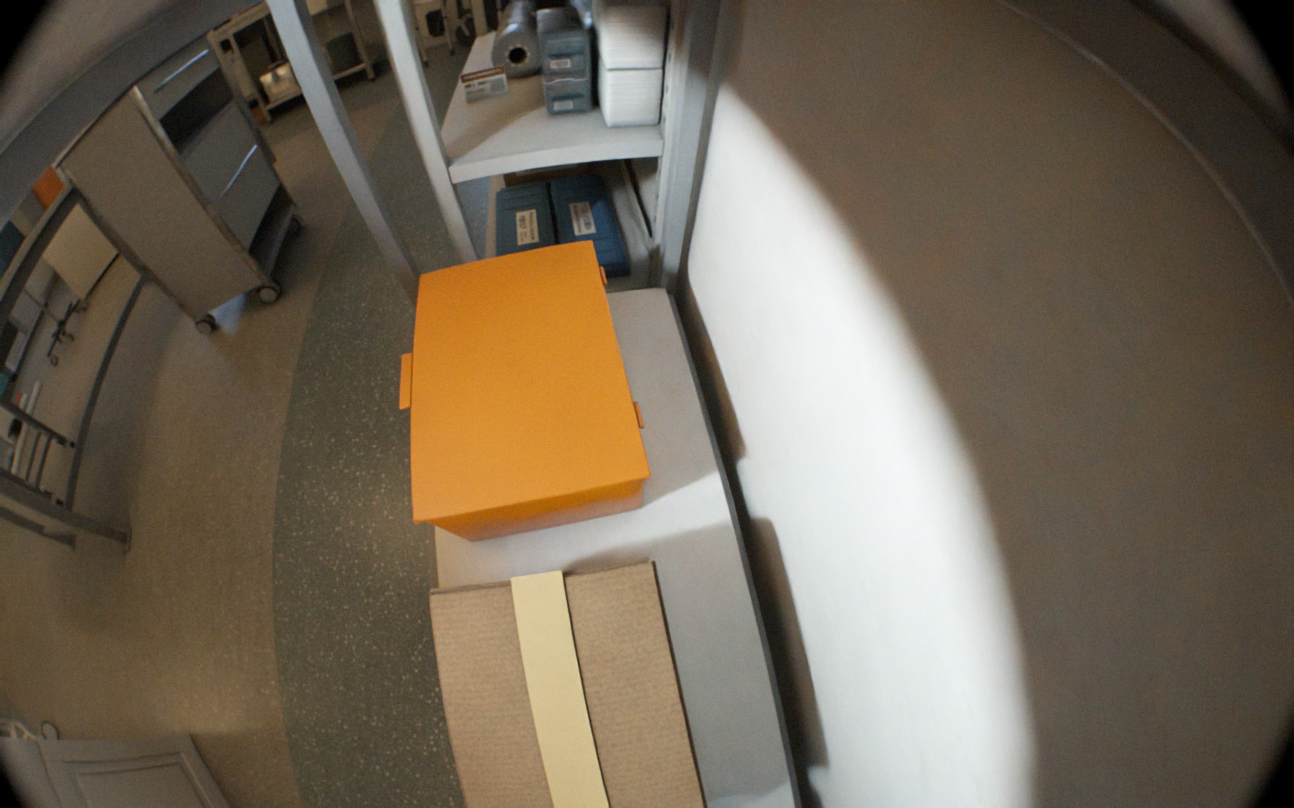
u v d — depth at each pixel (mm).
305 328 980
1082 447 124
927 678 239
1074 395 127
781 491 494
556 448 436
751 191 421
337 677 628
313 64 251
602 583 353
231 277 861
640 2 397
